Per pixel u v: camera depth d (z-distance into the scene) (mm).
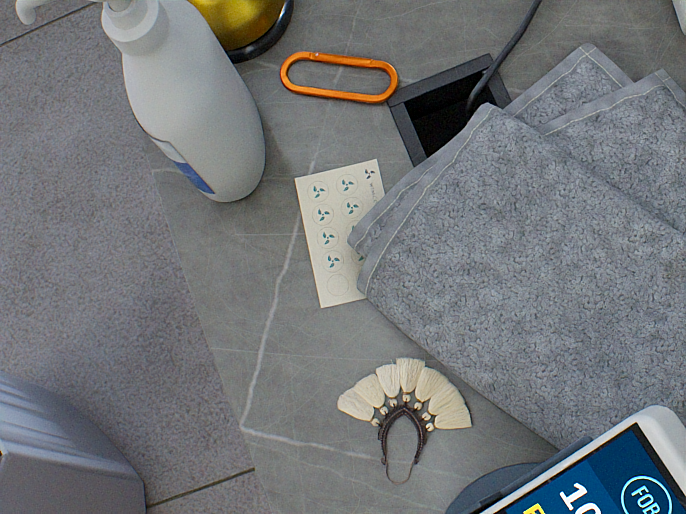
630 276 647
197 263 681
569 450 553
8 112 1692
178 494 1468
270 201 697
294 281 677
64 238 1612
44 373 1530
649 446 501
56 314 1566
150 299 1579
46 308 1569
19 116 1690
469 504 611
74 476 1222
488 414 647
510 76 730
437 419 642
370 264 656
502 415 647
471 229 658
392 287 652
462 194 667
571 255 652
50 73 1719
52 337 1552
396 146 712
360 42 740
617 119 693
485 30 743
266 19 714
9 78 1716
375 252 656
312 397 650
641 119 693
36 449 1152
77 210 1630
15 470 1060
